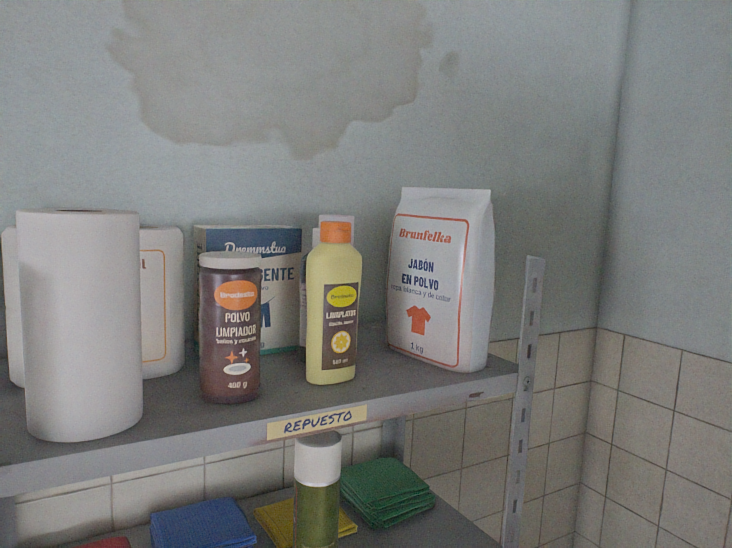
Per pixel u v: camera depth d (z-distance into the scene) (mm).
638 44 1349
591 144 1365
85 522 879
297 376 759
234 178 923
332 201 1023
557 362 1416
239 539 819
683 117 1263
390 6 1024
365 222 1066
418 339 848
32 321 525
